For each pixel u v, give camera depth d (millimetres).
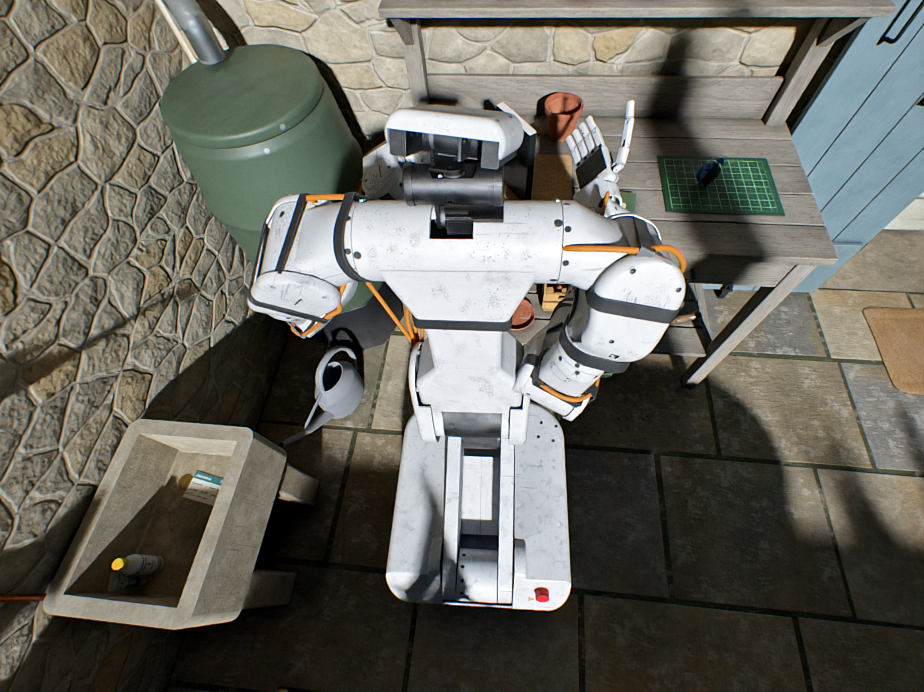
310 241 542
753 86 1238
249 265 1717
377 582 1528
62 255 1010
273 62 1153
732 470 1656
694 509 1596
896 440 1683
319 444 1777
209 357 1522
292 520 1640
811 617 1425
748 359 1873
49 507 1015
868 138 1309
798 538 1536
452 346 659
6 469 923
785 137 1276
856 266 2083
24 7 905
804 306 1986
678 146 1278
